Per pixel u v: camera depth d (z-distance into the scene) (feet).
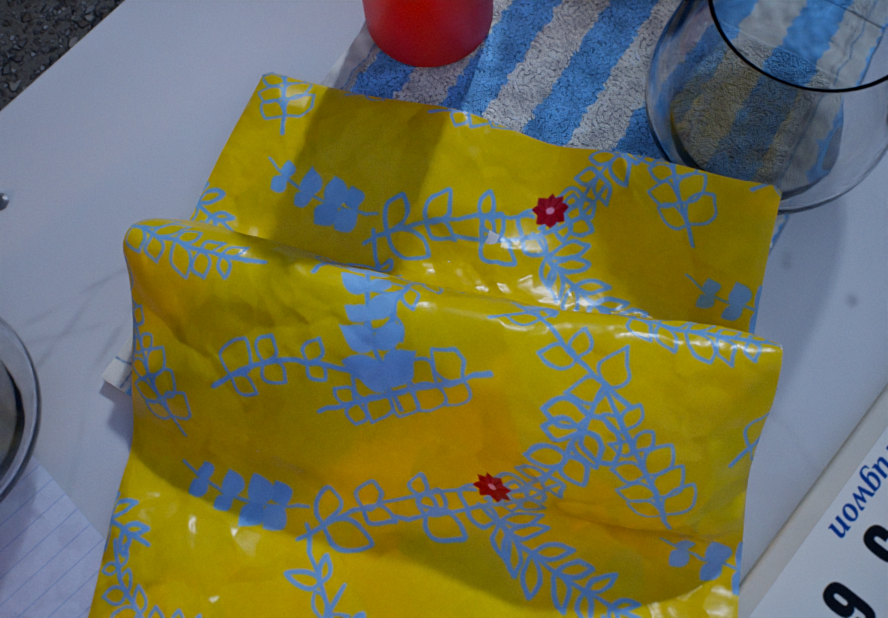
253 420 1.155
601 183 1.283
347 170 1.322
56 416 1.271
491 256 1.306
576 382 1.059
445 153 1.304
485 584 1.162
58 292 1.327
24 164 1.393
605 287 1.289
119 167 1.387
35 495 1.235
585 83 1.396
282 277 1.117
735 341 1.054
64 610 1.188
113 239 1.351
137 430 1.248
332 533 1.194
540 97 1.391
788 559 1.165
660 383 1.050
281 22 1.460
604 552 1.178
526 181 1.331
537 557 1.179
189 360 1.157
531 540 1.184
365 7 1.363
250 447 1.182
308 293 1.105
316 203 1.326
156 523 1.195
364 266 1.298
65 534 1.218
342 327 1.091
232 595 1.169
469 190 1.303
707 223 1.207
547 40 1.421
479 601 1.152
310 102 1.368
